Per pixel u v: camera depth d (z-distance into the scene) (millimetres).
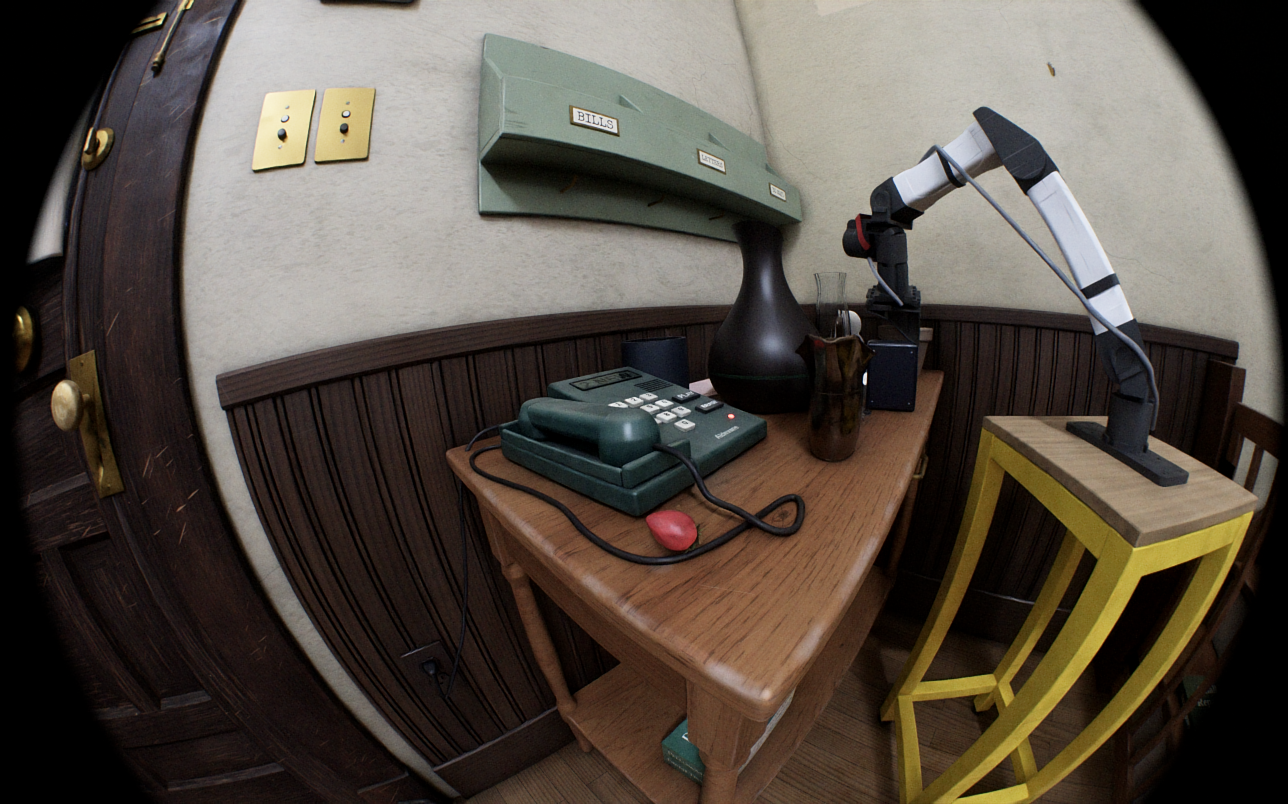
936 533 758
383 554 371
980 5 270
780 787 454
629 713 526
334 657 316
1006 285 537
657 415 333
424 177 357
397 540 391
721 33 698
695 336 726
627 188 563
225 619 200
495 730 488
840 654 585
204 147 139
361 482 351
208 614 183
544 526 235
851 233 549
